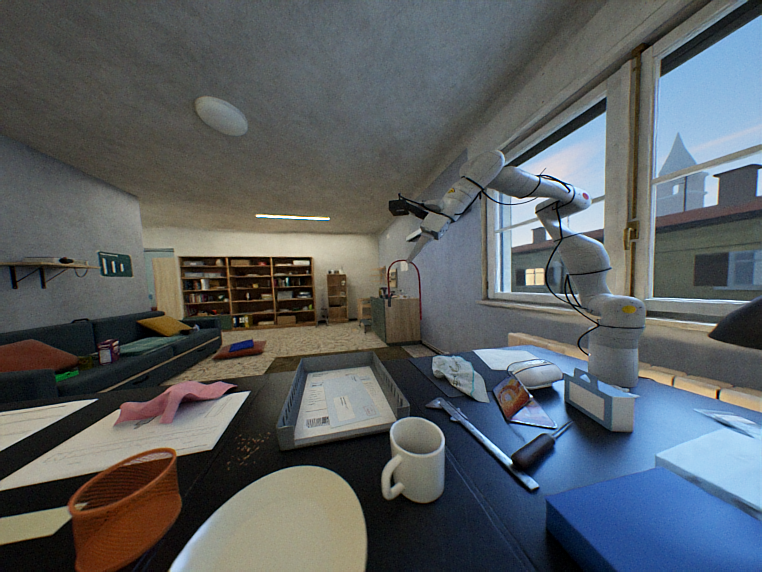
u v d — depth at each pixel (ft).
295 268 14.644
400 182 7.917
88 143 5.399
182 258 12.514
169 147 5.630
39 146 5.463
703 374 2.259
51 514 0.874
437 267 7.591
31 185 5.451
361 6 2.873
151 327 7.405
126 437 1.321
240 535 0.771
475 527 0.791
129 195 8.192
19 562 0.723
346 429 1.330
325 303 15.281
